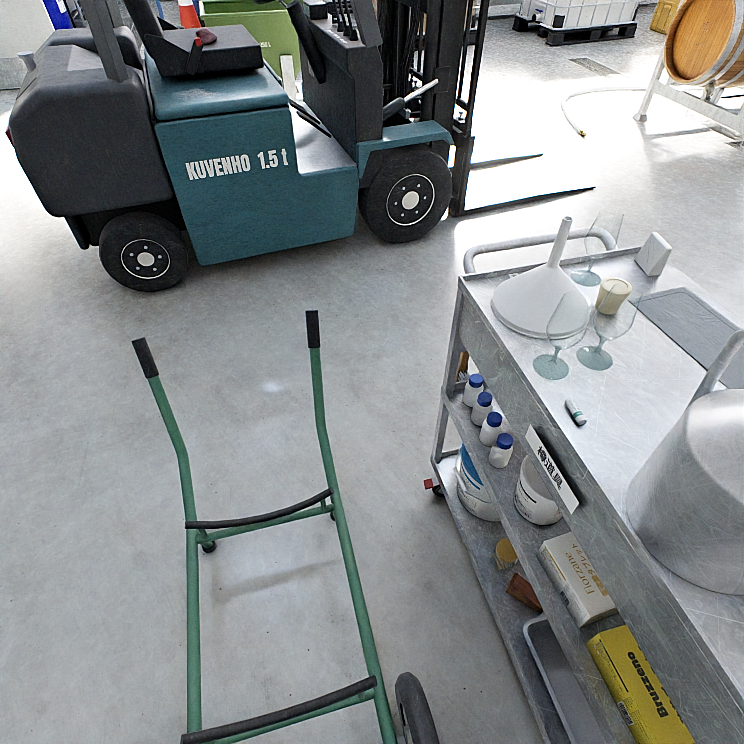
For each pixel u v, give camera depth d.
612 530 0.701
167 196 2.165
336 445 1.834
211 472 1.756
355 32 2.095
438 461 1.593
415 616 1.410
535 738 1.213
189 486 1.412
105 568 1.518
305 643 1.364
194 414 1.947
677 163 3.554
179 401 1.996
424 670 1.316
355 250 2.787
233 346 2.226
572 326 0.940
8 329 2.323
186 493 1.402
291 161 2.236
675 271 1.095
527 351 0.918
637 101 4.501
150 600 1.450
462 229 2.940
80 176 1.986
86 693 1.289
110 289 2.542
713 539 0.552
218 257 2.442
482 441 1.231
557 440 0.803
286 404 1.979
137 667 1.329
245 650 1.354
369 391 2.025
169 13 7.480
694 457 0.541
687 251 2.742
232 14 3.787
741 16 3.148
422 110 2.504
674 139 3.866
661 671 0.656
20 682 1.309
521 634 1.244
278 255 2.757
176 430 1.413
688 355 0.906
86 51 2.303
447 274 2.612
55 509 1.661
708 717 0.587
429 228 2.806
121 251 2.300
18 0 4.458
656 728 0.766
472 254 1.150
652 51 5.687
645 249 1.093
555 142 3.859
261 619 1.409
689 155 3.649
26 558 1.544
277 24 3.908
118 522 1.625
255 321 2.350
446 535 1.581
